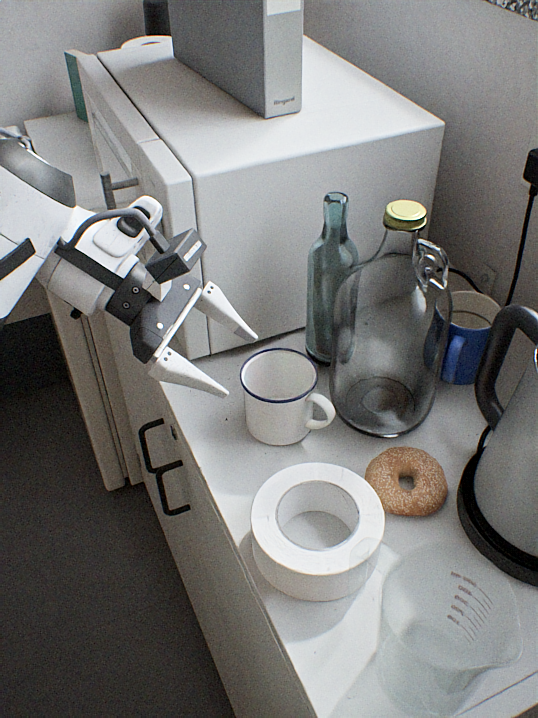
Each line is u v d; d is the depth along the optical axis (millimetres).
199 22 865
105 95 881
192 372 635
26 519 1708
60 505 1740
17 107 1530
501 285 959
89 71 952
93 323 1371
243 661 908
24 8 1410
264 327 883
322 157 755
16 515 1717
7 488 1782
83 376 1446
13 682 1401
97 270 609
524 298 921
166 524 1442
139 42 1200
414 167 820
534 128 799
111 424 1587
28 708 1361
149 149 755
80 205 1221
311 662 590
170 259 584
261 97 792
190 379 635
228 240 772
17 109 1533
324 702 564
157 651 1450
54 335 1965
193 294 678
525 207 866
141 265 648
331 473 683
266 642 682
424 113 817
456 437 783
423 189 849
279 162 735
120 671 1418
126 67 956
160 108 839
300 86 801
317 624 616
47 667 1425
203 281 797
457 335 790
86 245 610
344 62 958
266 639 676
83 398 1486
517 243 901
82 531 1680
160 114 825
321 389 845
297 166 748
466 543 677
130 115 829
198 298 694
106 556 1627
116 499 1752
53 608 1526
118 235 618
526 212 831
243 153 739
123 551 1636
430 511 692
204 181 711
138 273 638
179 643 1463
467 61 884
